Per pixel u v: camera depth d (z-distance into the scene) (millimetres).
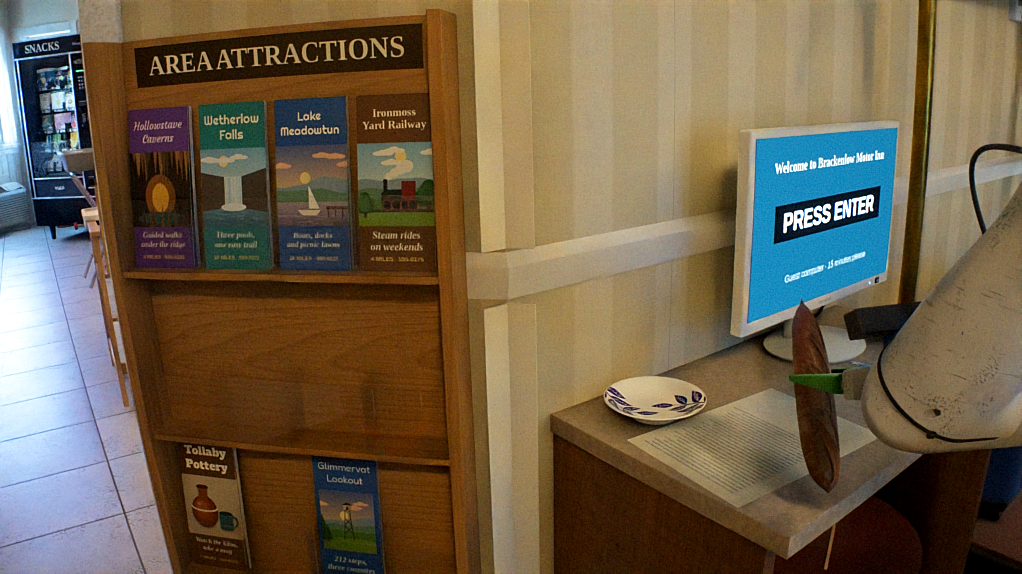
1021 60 2020
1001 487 1443
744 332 1131
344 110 913
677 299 1204
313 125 923
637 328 1159
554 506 1121
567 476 1079
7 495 2155
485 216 943
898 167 1604
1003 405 503
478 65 894
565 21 962
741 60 1192
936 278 1859
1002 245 457
